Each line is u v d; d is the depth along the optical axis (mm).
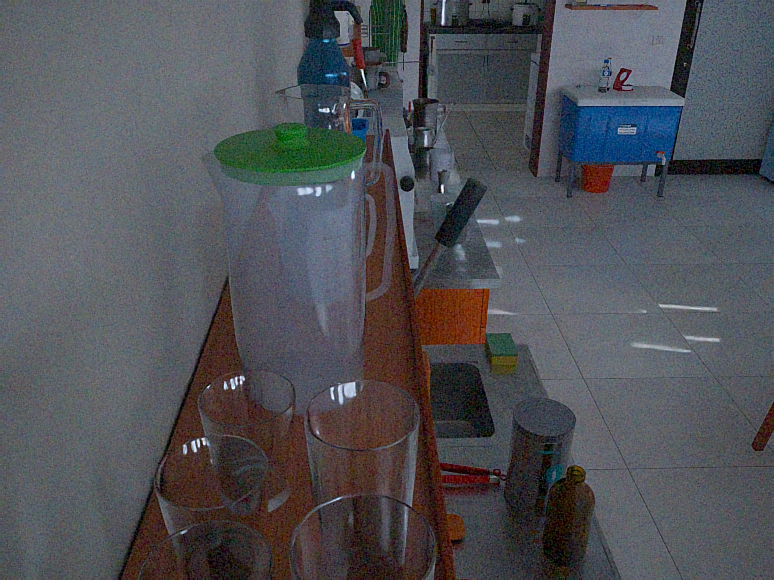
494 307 3828
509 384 1687
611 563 1218
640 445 2825
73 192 431
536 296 3944
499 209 5135
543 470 1262
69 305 424
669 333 3598
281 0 1604
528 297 3933
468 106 7768
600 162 5251
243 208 1055
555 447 1240
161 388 615
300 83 1242
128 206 533
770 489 2610
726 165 5833
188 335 713
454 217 973
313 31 1203
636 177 5801
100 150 477
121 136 519
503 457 1457
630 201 5300
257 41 1219
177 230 675
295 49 1944
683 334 3590
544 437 1229
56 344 405
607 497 2568
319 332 795
